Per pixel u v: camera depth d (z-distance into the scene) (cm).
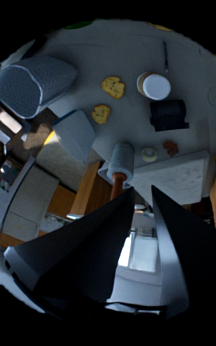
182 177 40.2
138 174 44.4
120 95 22.3
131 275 222.9
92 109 27.1
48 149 157.0
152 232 272.1
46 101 14.4
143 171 43.0
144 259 239.7
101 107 25.9
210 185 45.7
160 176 42.6
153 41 8.7
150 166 42.2
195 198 54.4
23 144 154.5
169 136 29.8
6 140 88.0
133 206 7.0
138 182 49.7
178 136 28.8
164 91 12.3
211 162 33.0
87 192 131.2
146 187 52.4
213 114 18.6
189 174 37.6
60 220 255.9
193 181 40.8
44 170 216.5
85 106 26.5
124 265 264.5
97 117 28.7
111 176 32.7
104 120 29.3
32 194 177.6
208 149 28.8
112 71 17.5
